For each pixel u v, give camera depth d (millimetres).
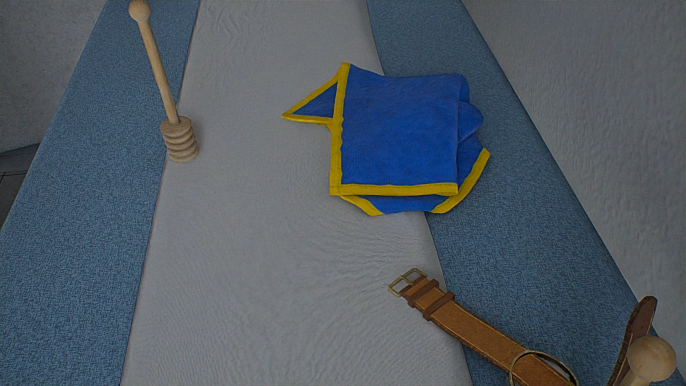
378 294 326
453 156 387
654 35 335
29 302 334
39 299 336
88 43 567
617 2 370
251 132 444
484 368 293
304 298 327
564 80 454
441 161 384
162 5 620
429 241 354
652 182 350
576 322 311
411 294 321
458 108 431
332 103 456
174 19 595
